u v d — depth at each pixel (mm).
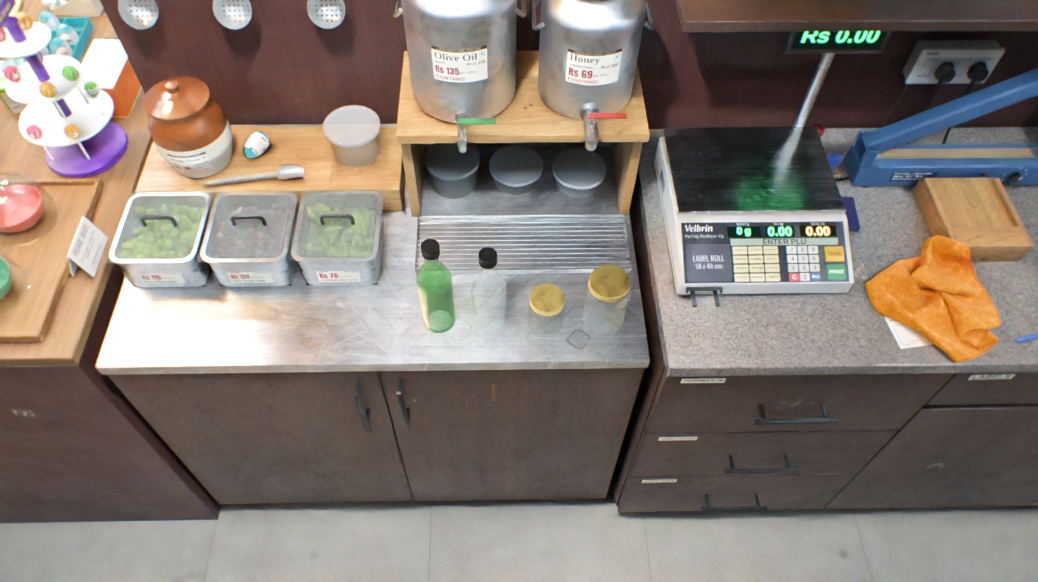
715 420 1631
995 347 1461
